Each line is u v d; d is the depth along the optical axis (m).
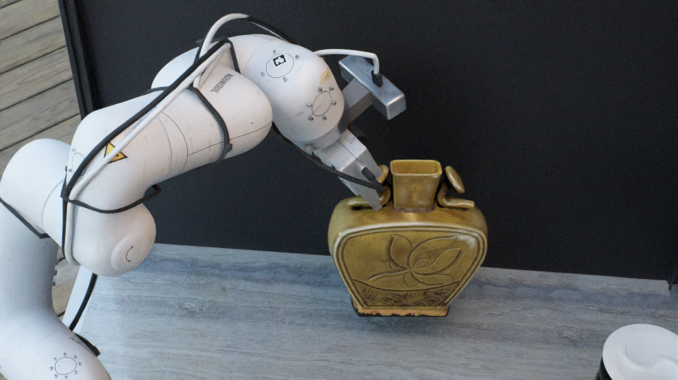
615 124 1.305
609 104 1.283
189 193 1.453
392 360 1.394
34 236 1.034
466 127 1.328
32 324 1.070
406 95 1.298
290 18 1.228
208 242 1.524
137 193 0.915
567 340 1.425
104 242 0.923
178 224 1.501
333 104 1.055
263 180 1.424
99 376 1.044
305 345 1.408
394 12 1.211
